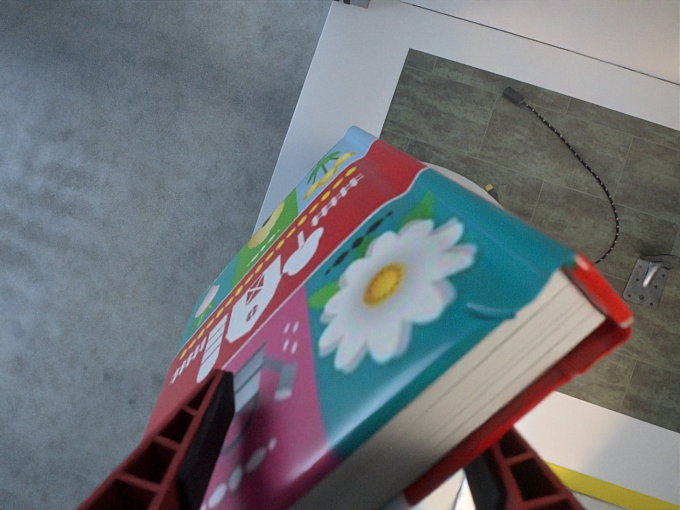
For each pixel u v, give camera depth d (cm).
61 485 138.8
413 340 7.1
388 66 63.1
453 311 6.8
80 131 141.8
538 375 7.4
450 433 7.6
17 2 145.2
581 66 60.9
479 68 61.9
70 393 139.4
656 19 49.6
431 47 62.7
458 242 8.4
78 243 140.7
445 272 7.7
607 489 58.9
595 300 6.5
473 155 61.6
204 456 8.0
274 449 8.1
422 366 6.6
